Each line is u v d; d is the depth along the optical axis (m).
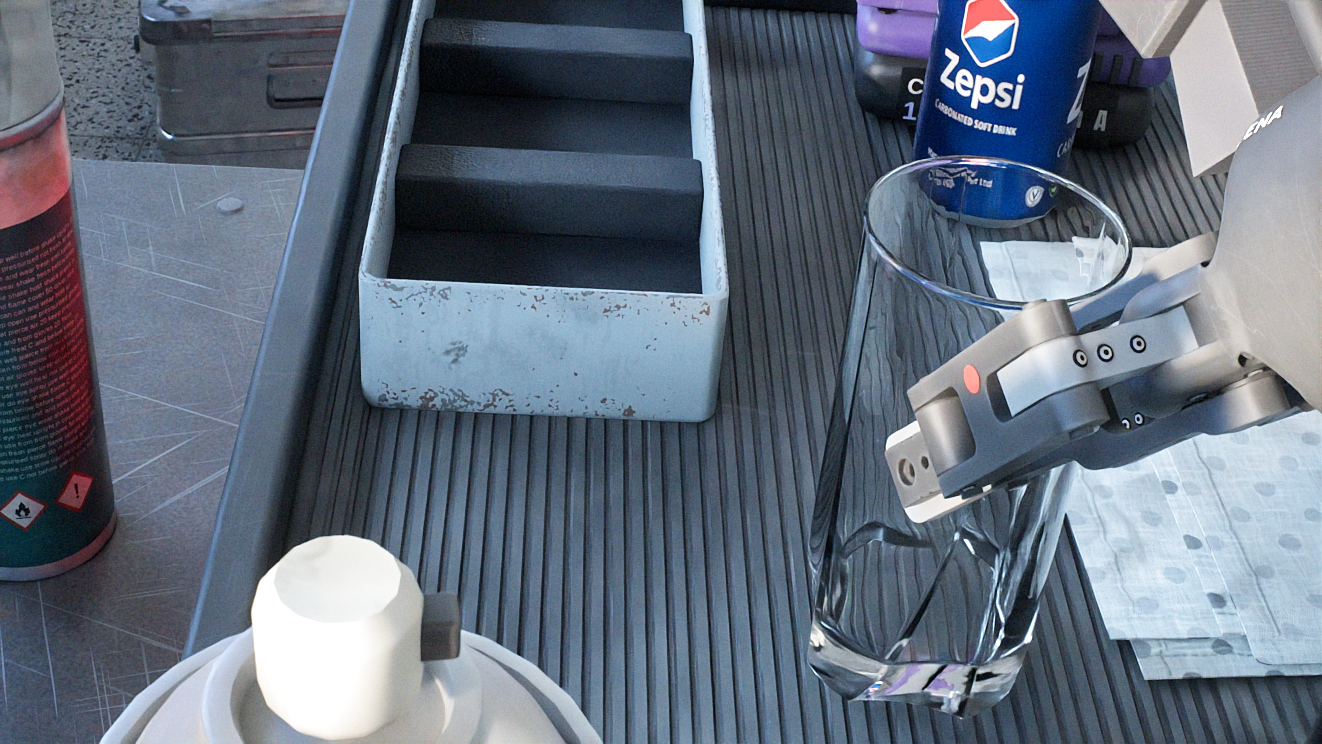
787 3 0.852
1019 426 0.356
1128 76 0.744
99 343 0.825
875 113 0.772
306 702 0.200
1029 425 0.353
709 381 0.591
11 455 0.664
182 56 2.217
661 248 0.662
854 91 0.793
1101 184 0.746
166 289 0.862
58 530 0.693
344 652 0.196
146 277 0.869
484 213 0.656
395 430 0.588
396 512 0.557
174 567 0.714
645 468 0.583
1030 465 0.396
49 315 0.643
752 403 0.614
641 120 0.735
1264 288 0.334
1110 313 0.385
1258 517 0.574
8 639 0.676
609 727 0.495
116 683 0.663
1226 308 0.343
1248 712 0.514
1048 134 0.677
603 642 0.520
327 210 0.653
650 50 0.736
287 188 0.941
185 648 0.481
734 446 0.594
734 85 0.791
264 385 0.571
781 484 0.582
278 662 0.199
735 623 0.530
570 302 0.571
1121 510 0.575
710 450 0.591
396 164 0.652
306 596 0.200
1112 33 0.739
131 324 0.838
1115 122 0.757
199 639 0.482
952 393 0.388
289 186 0.942
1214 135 0.372
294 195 0.936
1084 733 0.505
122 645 0.679
